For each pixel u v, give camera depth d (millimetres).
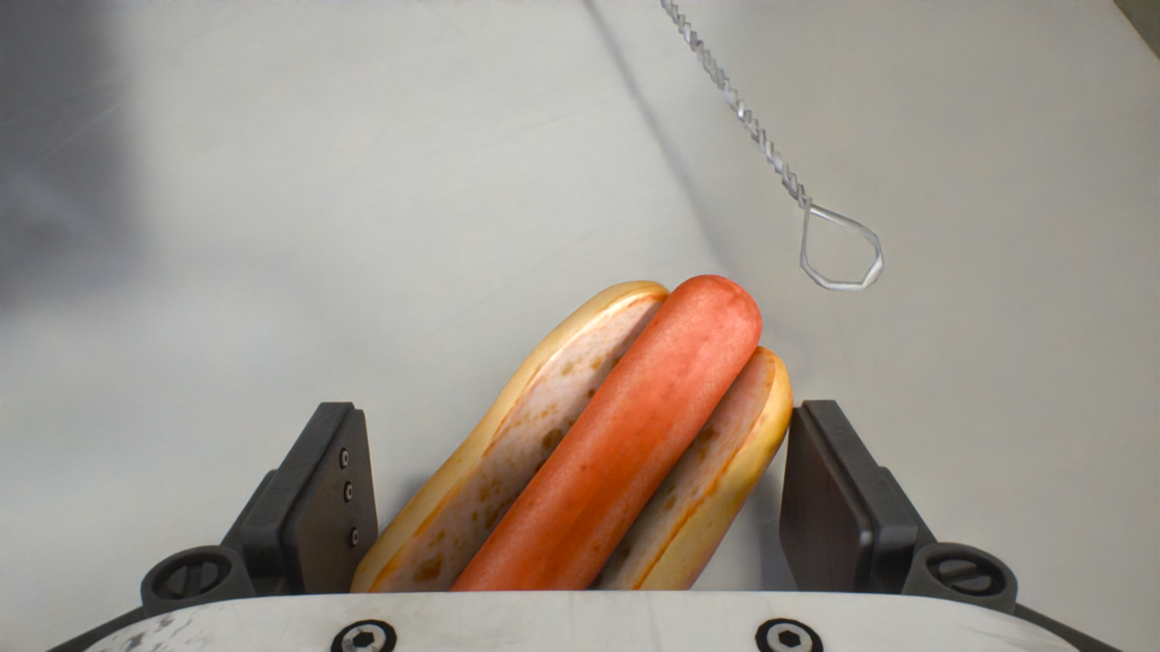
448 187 198
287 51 217
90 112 212
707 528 135
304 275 190
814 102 203
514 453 145
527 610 76
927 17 212
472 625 74
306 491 118
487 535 148
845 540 115
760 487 167
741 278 185
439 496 140
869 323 180
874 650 71
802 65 208
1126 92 200
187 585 103
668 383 135
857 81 205
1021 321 178
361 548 142
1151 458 166
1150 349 175
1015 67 205
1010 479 165
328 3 223
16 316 189
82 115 211
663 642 72
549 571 129
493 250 191
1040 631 74
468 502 142
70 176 204
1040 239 186
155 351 185
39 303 191
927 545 107
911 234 188
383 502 169
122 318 188
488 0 221
